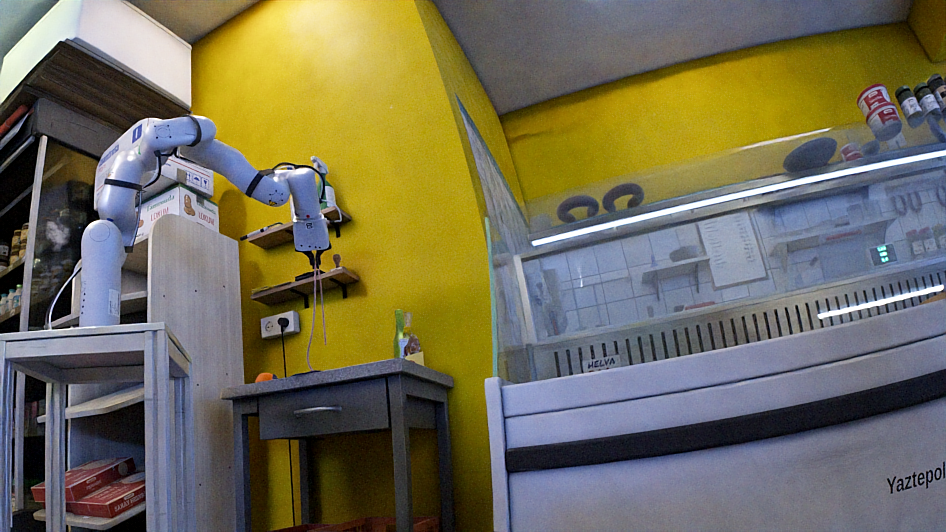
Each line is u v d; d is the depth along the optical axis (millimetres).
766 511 557
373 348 1786
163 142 1220
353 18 1999
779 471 550
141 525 2053
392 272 1770
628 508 758
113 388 2071
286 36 2266
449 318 1605
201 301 1843
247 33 2463
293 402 1487
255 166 2291
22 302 1932
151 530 922
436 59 1733
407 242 1741
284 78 2240
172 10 2506
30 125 2100
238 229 2310
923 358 318
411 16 1794
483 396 1494
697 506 661
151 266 1689
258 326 2157
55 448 1285
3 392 1016
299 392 1477
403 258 1746
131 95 2339
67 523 1542
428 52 1733
